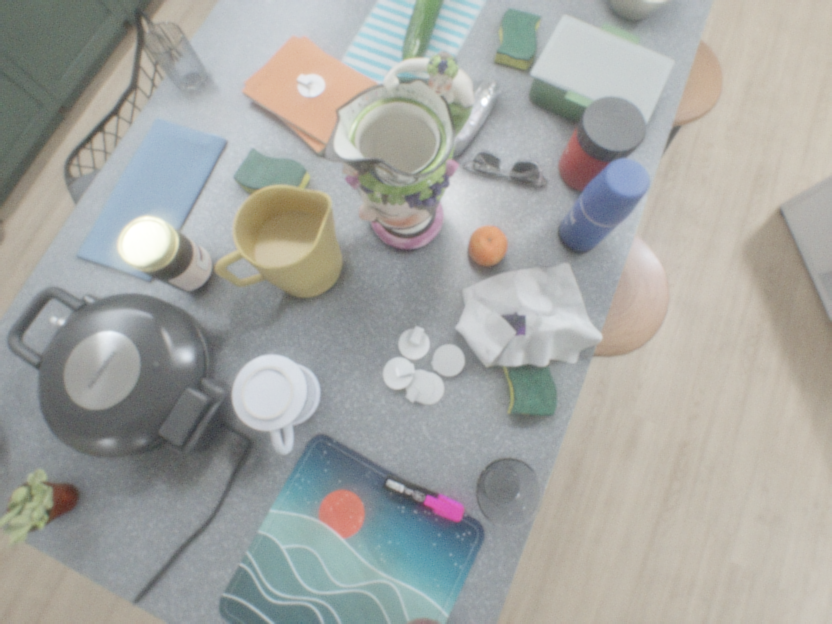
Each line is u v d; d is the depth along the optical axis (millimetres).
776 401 1544
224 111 765
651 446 1509
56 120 1792
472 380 654
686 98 1085
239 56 793
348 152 449
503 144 749
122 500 614
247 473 623
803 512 1455
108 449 533
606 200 547
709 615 1383
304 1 823
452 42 799
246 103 769
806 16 1955
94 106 1837
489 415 642
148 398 534
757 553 1426
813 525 1445
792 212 1655
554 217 717
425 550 598
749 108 1834
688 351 1587
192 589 587
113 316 558
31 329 673
